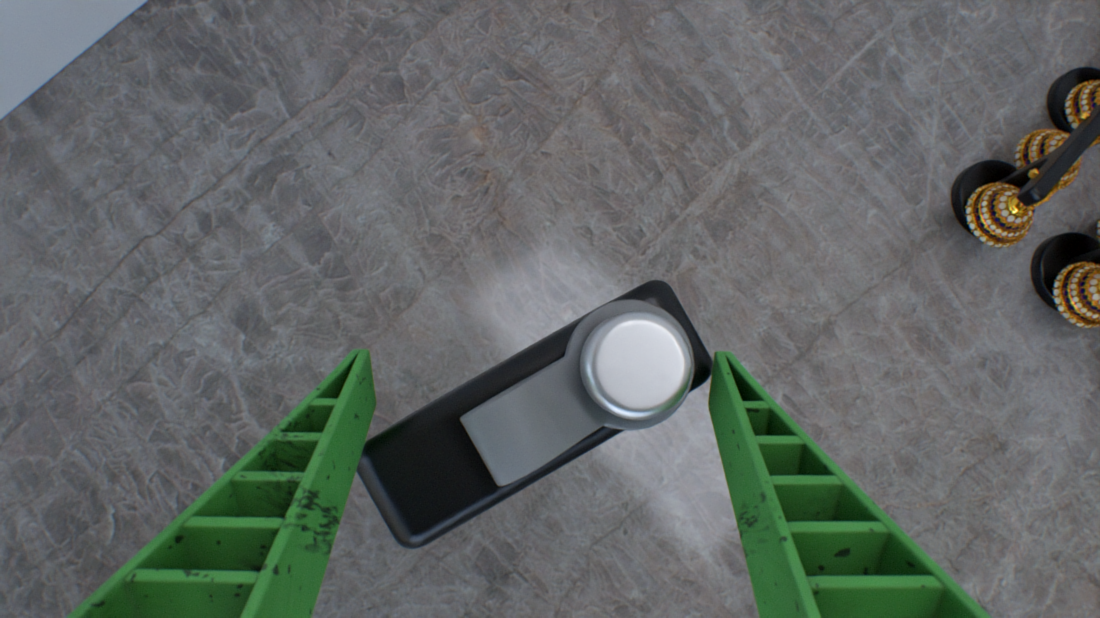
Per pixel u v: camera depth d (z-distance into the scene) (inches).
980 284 18.45
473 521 17.01
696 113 18.83
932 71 19.32
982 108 19.22
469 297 17.83
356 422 7.00
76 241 17.62
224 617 5.04
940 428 17.83
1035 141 17.41
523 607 16.76
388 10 18.91
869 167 18.81
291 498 5.85
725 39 19.19
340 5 18.87
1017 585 17.31
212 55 18.51
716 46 19.15
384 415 17.30
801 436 6.24
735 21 19.29
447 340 17.64
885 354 18.06
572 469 17.29
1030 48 19.56
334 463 6.31
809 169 18.73
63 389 17.06
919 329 18.19
